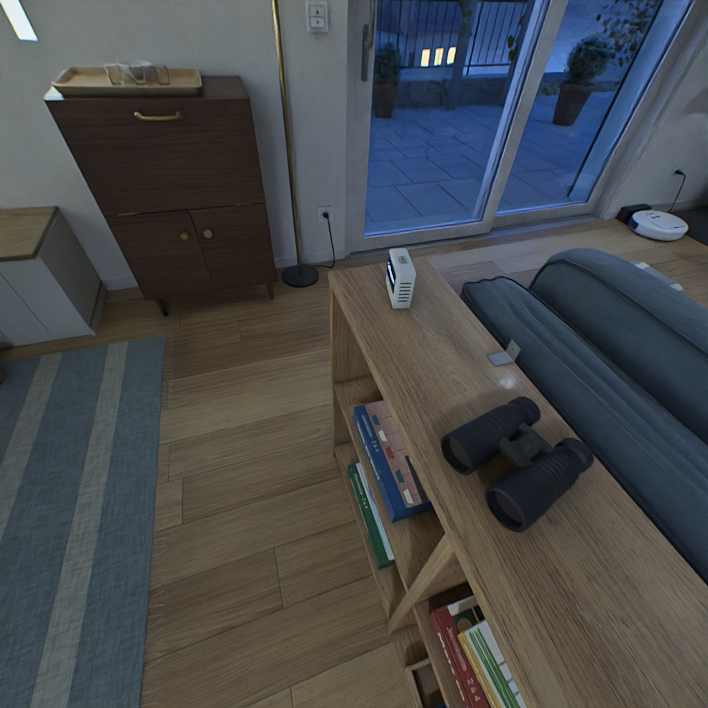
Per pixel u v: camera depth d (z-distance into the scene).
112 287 1.966
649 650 0.353
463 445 0.432
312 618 1.008
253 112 1.621
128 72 1.293
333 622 1.003
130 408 1.452
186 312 1.873
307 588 1.055
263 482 1.265
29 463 1.283
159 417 1.427
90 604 1.013
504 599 0.374
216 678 0.921
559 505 0.443
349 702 0.899
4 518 1.159
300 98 1.639
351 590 1.055
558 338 0.643
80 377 1.551
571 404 0.554
